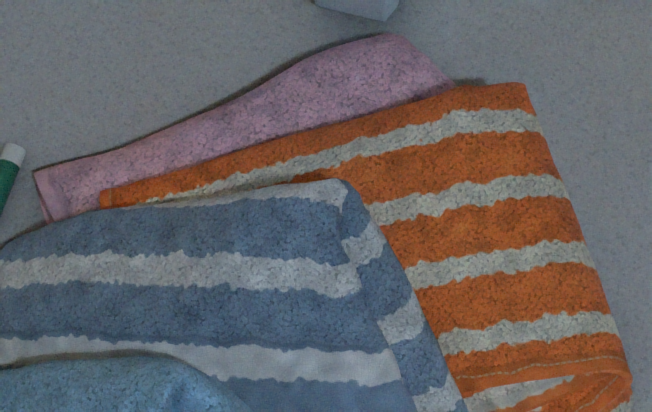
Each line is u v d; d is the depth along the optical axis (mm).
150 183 710
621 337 728
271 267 641
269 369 646
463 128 694
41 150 764
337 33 793
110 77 781
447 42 791
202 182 704
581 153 767
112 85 779
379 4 772
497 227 684
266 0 800
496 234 683
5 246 731
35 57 786
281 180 695
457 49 790
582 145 769
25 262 713
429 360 654
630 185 760
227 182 701
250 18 796
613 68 787
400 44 755
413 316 653
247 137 724
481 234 684
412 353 653
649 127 773
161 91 778
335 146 698
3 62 784
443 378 656
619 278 740
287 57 787
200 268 653
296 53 788
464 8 800
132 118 772
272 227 642
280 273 640
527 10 800
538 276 676
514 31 795
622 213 754
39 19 795
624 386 678
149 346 661
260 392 647
